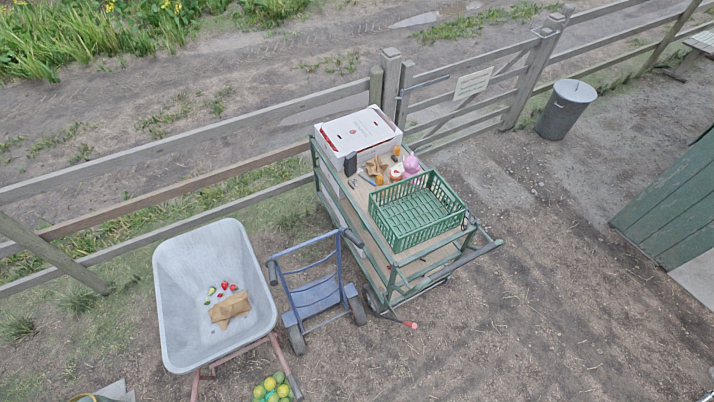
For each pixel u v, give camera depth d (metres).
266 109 2.058
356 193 1.892
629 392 2.050
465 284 2.491
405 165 1.819
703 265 2.576
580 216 2.876
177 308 1.898
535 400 2.024
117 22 4.509
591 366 2.141
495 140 3.483
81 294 2.452
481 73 2.643
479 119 3.144
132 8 4.814
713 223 2.149
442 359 2.170
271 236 2.758
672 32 3.865
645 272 2.548
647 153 3.353
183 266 2.061
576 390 2.058
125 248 2.303
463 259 1.497
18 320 2.269
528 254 2.646
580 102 3.045
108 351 2.207
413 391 2.057
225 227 2.129
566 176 3.163
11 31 4.139
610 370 2.126
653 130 3.575
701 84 4.109
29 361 2.170
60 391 2.063
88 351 2.207
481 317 2.336
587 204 2.954
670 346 2.214
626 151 3.372
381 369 2.134
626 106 3.837
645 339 2.242
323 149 2.093
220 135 2.015
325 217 2.876
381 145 2.014
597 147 3.412
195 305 2.039
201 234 2.087
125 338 2.254
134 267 2.468
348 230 1.465
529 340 2.241
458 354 2.187
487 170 3.216
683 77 4.115
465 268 2.574
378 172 1.962
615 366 2.141
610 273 2.542
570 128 3.369
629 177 3.155
